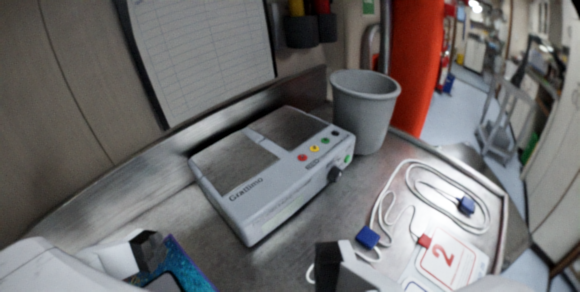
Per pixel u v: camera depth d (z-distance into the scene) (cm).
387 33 29.5
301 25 28.6
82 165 23.9
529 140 66.7
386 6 26.0
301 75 39.4
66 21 14.2
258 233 23.4
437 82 158.8
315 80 42.7
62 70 16.9
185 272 23.1
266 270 22.1
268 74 35.5
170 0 20.1
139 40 20.7
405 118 35.2
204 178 27.1
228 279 21.9
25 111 15.1
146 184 30.0
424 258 17.4
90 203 24.8
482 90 194.0
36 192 19.6
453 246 16.6
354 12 43.3
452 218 19.4
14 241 16.7
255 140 31.5
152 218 30.7
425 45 23.7
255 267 22.6
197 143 32.6
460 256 15.2
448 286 13.4
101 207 26.2
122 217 29.4
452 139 132.2
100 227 27.3
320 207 27.4
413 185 26.0
